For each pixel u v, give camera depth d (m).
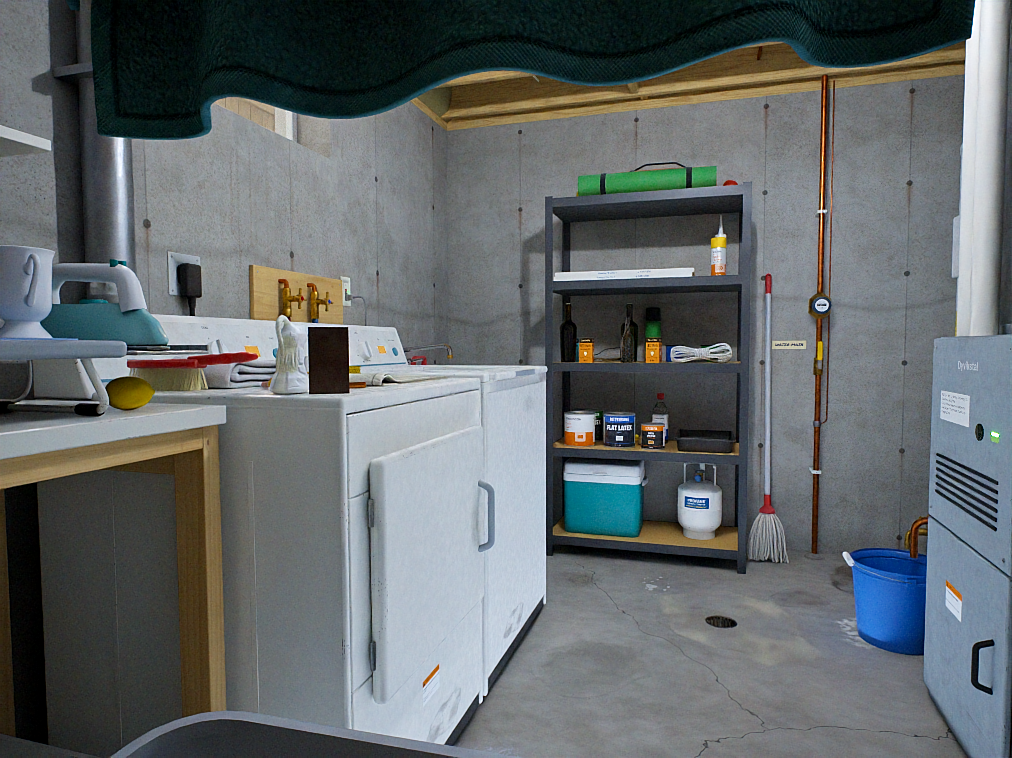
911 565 2.282
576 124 3.356
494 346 3.551
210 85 0.294
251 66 0.291
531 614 2.275
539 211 3.438
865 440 3.037
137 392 1.027
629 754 1.590
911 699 1.831
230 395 1.152
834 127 3.006
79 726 1.293
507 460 1.963
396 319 3.027
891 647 2.109
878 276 2.985
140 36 0.337
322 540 1.103
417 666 1.292
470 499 1.567
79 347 0.874
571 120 3.362
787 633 2.252
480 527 1.638
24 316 0.884
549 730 1.690
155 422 0.977
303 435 1.103
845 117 2.990
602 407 3.394
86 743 1.290
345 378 1.172
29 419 0.907
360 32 0.311
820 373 2.993
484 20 0.269
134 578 1.231
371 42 0.309
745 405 2.798
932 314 2.929
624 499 3.038
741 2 0.241
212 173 1.905
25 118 1.386
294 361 1.167
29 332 0.887
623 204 2.952
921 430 2.967
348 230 2.619
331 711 1.116
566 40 0.274
